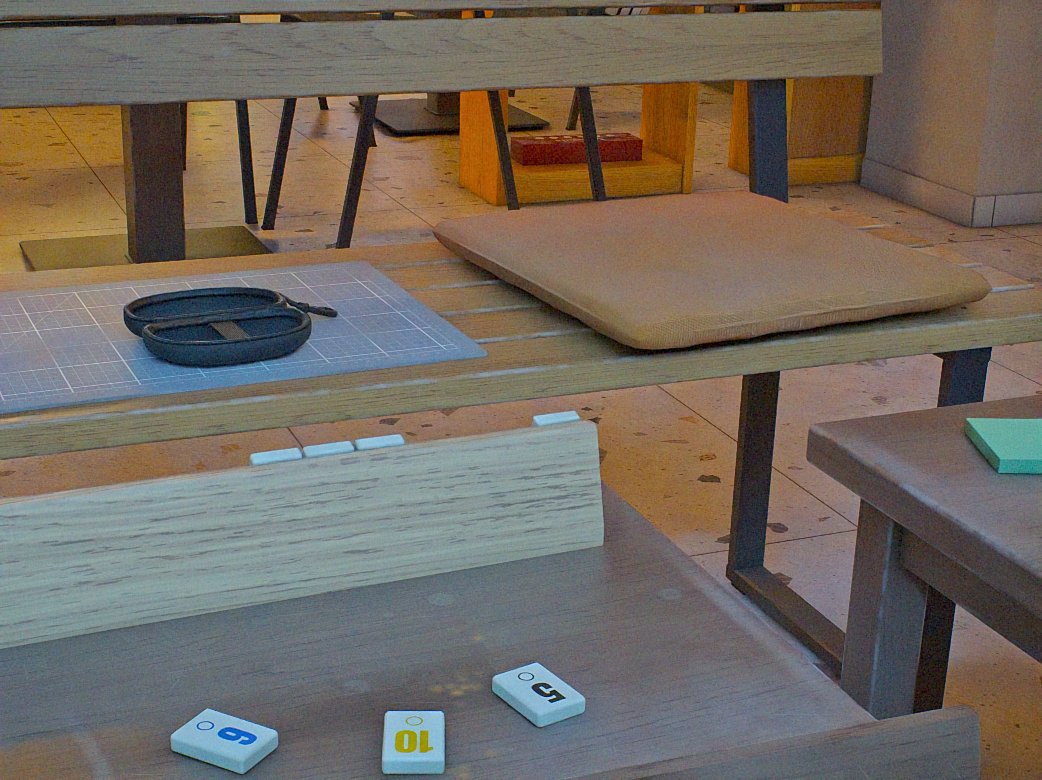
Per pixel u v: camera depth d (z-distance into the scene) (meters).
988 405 1.211
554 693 0.785
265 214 3.455
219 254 3.191
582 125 3.053
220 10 1.517
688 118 3.835
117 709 0.777
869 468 1.099
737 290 1.393
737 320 1.364
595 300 1.375
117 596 0.847
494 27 1.620
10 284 1.496
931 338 1.468
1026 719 1.684
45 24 3.266
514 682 0.793
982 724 1.672
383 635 0.853
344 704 0.787
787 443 2.391
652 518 2.126
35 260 3.111
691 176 3.889
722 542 2.064
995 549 0.985
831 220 1.637
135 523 0.848
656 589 0.912
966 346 1.486
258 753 0.734
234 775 0.728
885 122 3.920
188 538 0.860
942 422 1.174
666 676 0.822
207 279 1.521
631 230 1.568
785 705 0.799
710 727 0.777
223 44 1.522
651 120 4.005
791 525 2.119
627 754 0.753
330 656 0.830
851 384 2.644
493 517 0.930
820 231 1.578
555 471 0.944
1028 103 3.613
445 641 0.849
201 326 1.331
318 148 4.262
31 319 1.392
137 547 0.849
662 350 1.373
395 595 0.896
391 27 1.580
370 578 0.905
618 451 2.342
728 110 4.973
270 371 1.286
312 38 1.552
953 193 3.698
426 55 1.597
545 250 1.495
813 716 0.790
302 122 4.589
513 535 0.936
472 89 1.620
